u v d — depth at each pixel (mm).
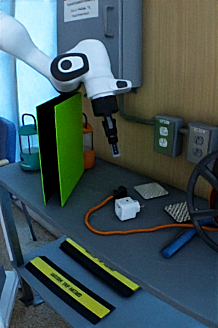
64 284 1191
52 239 2002
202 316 477
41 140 828
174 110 917
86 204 897
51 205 889
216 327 455
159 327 977
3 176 1088
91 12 898
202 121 851
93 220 813
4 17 728
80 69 752
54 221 806
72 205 891
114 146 801
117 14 822
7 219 1202
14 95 1936
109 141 779
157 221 804
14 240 1258
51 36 1441
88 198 933
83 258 1349
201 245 691
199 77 813
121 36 852
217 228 688
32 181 1049
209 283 561
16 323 1276
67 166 912
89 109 1230
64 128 856
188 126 841
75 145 989
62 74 750
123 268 624
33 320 1308
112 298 1137
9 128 1672
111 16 842
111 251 683
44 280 1221
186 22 781
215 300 512
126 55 891
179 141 910
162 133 914
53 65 754
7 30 726
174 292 546
